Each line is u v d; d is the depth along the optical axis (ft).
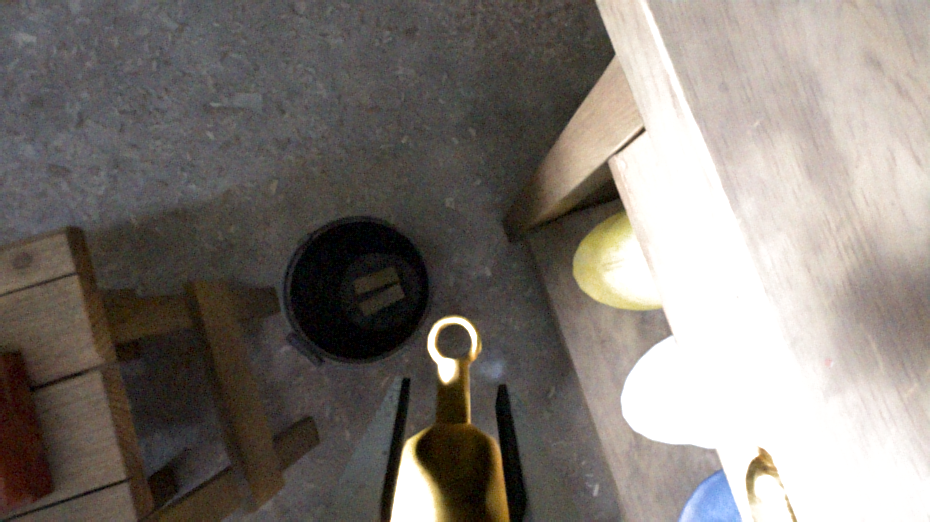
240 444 2.501
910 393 0.723
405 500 0.271
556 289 2.804
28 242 1.418
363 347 2.908
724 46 0.776
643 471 2.706
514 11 3.812
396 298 3.388
